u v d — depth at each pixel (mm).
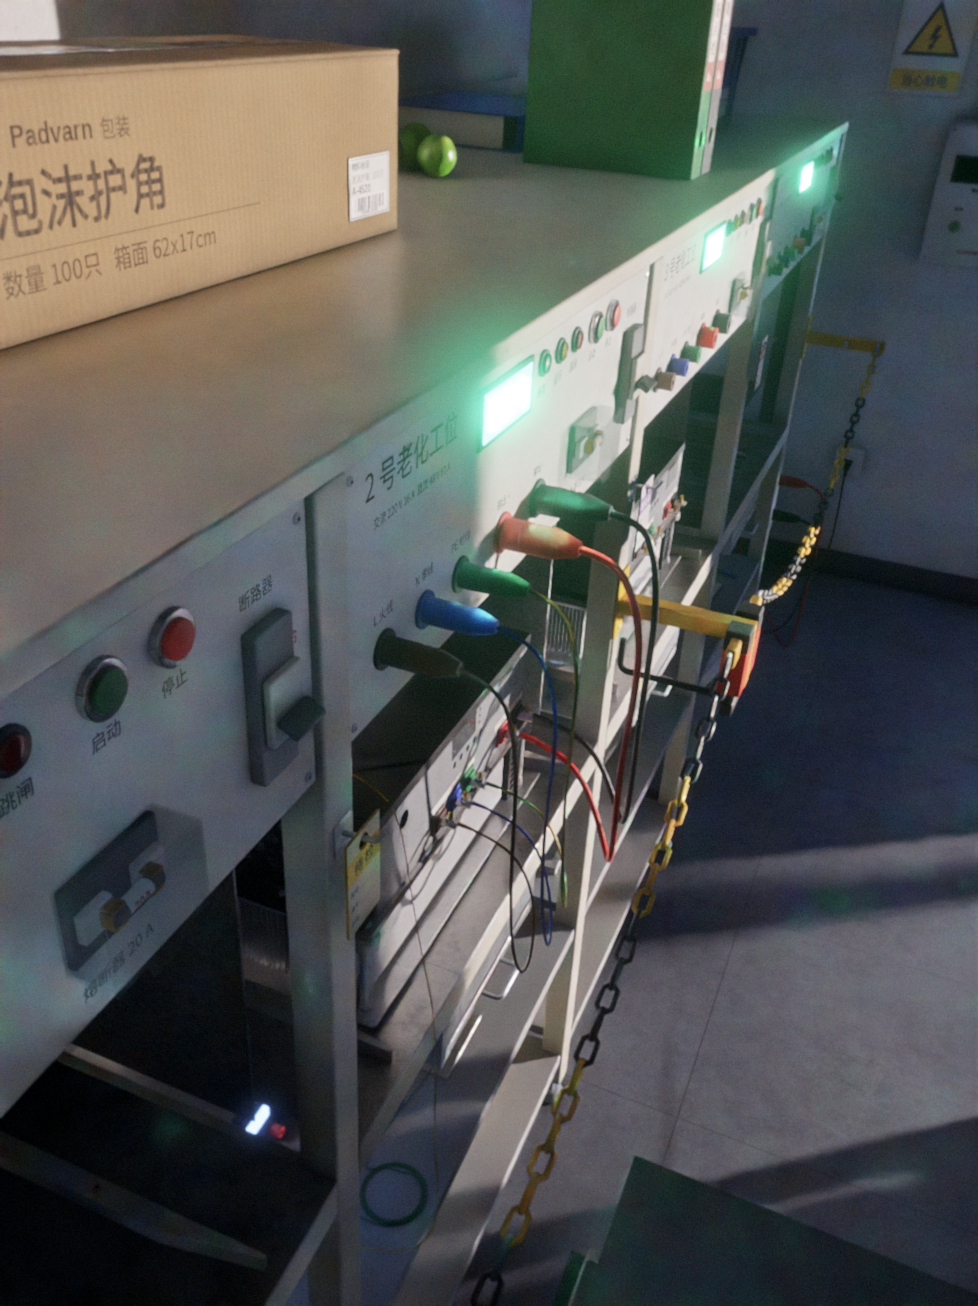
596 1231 1842
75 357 827
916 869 2634
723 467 2168
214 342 876
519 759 1499
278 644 675
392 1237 1370
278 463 670
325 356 858
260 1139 1105
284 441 701
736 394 2094
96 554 558
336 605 748
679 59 1629
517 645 1365
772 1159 1969
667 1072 2113
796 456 3809
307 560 712
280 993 1186
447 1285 1626
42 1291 935
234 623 647
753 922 2461
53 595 520
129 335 881
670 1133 2003
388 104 1201
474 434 919
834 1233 1859
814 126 2407
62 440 686
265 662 666
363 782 1122
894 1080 2123
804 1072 2128
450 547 929
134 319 920
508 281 1093
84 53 931
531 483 1085
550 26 1677
